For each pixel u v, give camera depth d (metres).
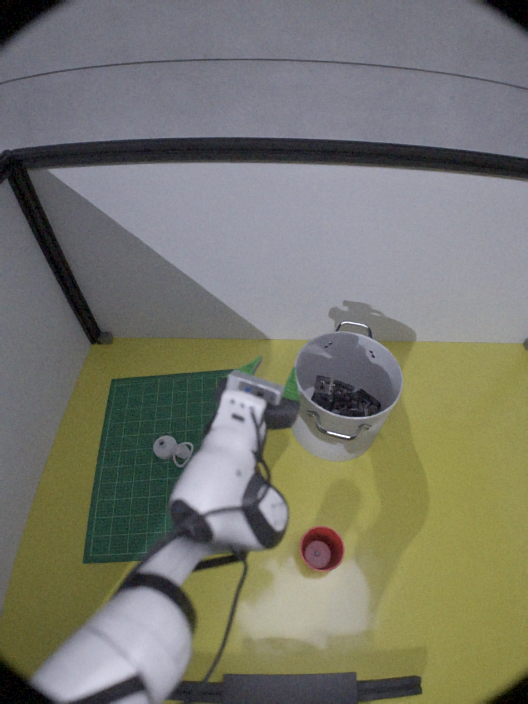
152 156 0.808
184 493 0.438
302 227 1.004
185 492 0.439
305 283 1.162
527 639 0.754
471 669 0.725
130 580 0.371
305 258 1.086
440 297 1.206
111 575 0.858
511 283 1.150
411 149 0.797
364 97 0.882
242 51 0.795
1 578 0.796
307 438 1.030
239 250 1.064
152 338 1.369
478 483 1.029
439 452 1.094
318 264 1.103
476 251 1.056
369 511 0.980
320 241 1.039
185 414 1.161
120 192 0.916
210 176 0.889
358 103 0.894
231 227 1.004
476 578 0.863
